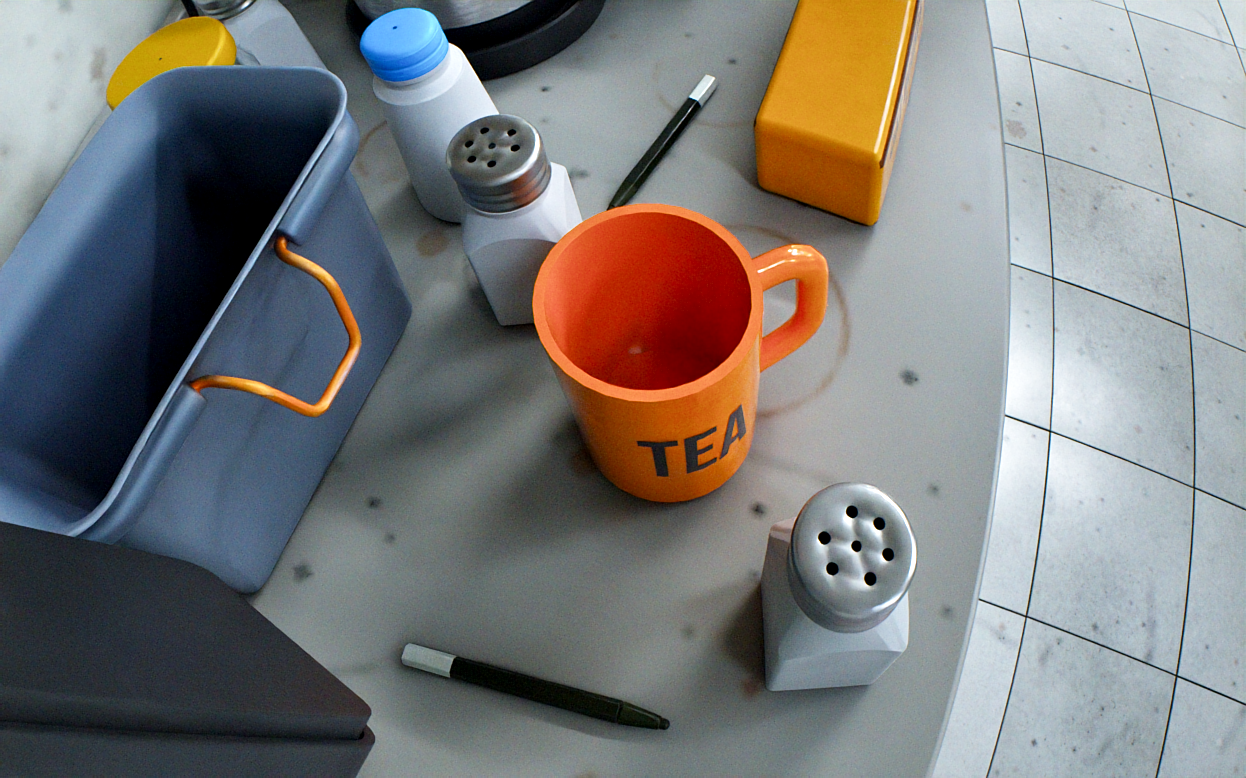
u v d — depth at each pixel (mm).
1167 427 697
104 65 503
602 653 307
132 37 511
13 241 499
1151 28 739
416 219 424
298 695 66
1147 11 744
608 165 373
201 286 411
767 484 291
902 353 270
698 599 293
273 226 274
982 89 265
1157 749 615
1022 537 829
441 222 415
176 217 384
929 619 239
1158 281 730
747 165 332
